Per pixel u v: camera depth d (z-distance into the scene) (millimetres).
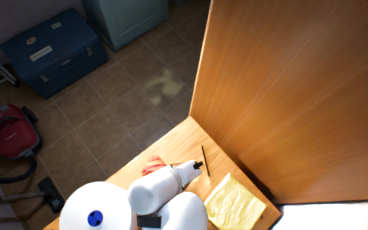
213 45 603
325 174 562
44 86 1800
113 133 1833
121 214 587
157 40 2201
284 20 394
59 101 1929
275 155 697
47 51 1720
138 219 450
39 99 1931
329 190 589
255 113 643
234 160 1001
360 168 463
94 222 574
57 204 1577
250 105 639
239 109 700
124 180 823
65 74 1854
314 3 338
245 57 532
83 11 2080
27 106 1904
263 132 671
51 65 1693
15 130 1596
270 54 466
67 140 1801
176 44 2188
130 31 2012
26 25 1836
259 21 437
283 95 509
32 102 1919
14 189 1653
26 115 1726
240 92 639
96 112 1899
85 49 1793
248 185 827
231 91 673
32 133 1619
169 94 1978
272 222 782
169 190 485
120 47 2143
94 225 572
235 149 917
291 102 503
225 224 767
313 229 584
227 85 670
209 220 780
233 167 851
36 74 1664
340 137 454
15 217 1497
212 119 916
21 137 1580
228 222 769
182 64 2101
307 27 369
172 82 2025
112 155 1765
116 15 1788
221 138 965
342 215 542
